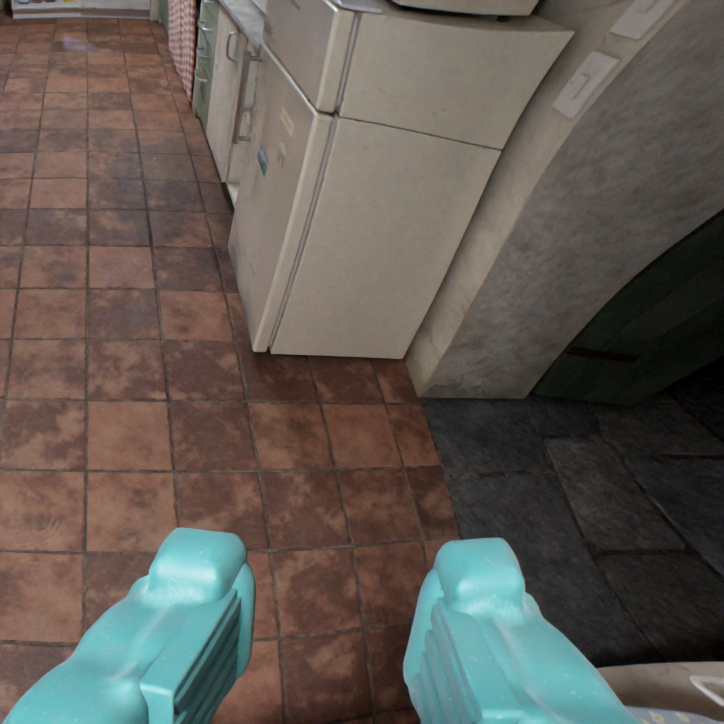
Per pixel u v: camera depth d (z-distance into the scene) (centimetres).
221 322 203.2
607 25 93.4
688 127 98.8
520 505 154.2
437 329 167.7
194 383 187.5
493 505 155.2
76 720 7.3
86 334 201.2
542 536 146.8
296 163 137.8
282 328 179.4
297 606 142.9
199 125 292.2
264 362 192.2
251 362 192.2
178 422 178.7
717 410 174.0
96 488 166.1
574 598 133.8
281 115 144.7
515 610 7.3
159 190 252.5
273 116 152.0
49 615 144.6
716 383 182.2
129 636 9.1
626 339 149.5
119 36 385.7
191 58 280.1
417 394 182.4
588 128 99.3
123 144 278.1
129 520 160.0
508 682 6.0
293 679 131.1
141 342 198.2
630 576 136.7
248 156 182.7
